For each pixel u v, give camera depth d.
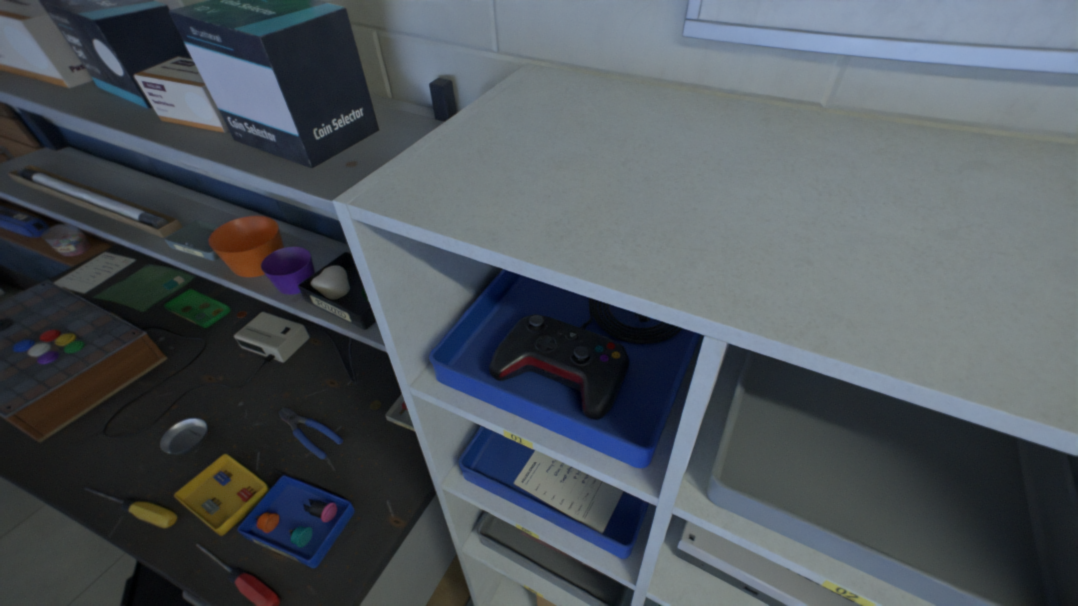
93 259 1.578
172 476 1.088
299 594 0.927
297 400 1.212
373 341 0.938
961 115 0.521
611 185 0.467
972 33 0.472
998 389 0.307
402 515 1.017
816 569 0.484
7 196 1.275
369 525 1.005
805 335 0.336
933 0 0.469
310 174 0.657
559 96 0.602
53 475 1.100
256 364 1.290
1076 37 0.450
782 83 0.567
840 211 0.432
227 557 0.974
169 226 1.159
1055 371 0.316
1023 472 0.549
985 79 0.498
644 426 0.584
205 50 0.622
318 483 1.068
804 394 0.614
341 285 0.993
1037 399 0.302
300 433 1.133
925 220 0.421
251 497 1.041
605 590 0.918
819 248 0.399
